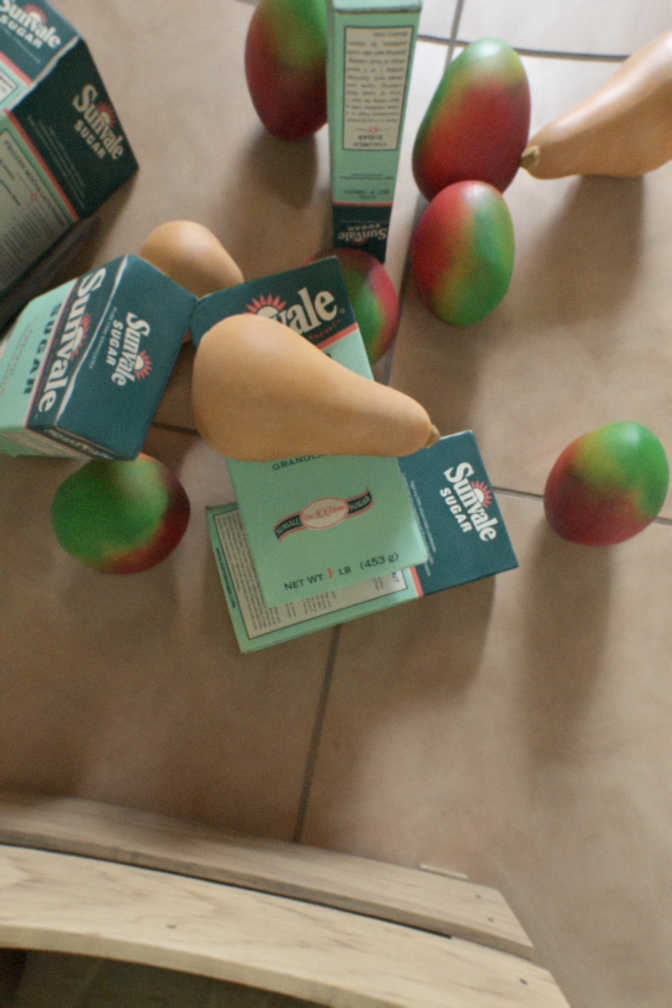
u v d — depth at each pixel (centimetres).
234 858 32.0
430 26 48.0
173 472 41.4
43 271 37.9
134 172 45.5
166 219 45.0
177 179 45.6
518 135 39.9
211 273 37.8
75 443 28.8
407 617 39.6
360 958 25.2
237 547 35.7
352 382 28.0
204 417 26.7
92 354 27.2
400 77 29.8
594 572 40.2
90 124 40.3
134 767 37.8
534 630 39.5
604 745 38.2
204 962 23.3
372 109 31.4
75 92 38.4
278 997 34.6
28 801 34.6
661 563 40.3
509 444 41.8
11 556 40.3
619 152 40.8
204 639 39.3
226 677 38.8
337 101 31.1
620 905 36.6
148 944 23.4
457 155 39.7
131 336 28.2
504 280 38.1
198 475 41.4
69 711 38.5
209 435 27.2
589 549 40.5
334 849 37.0
